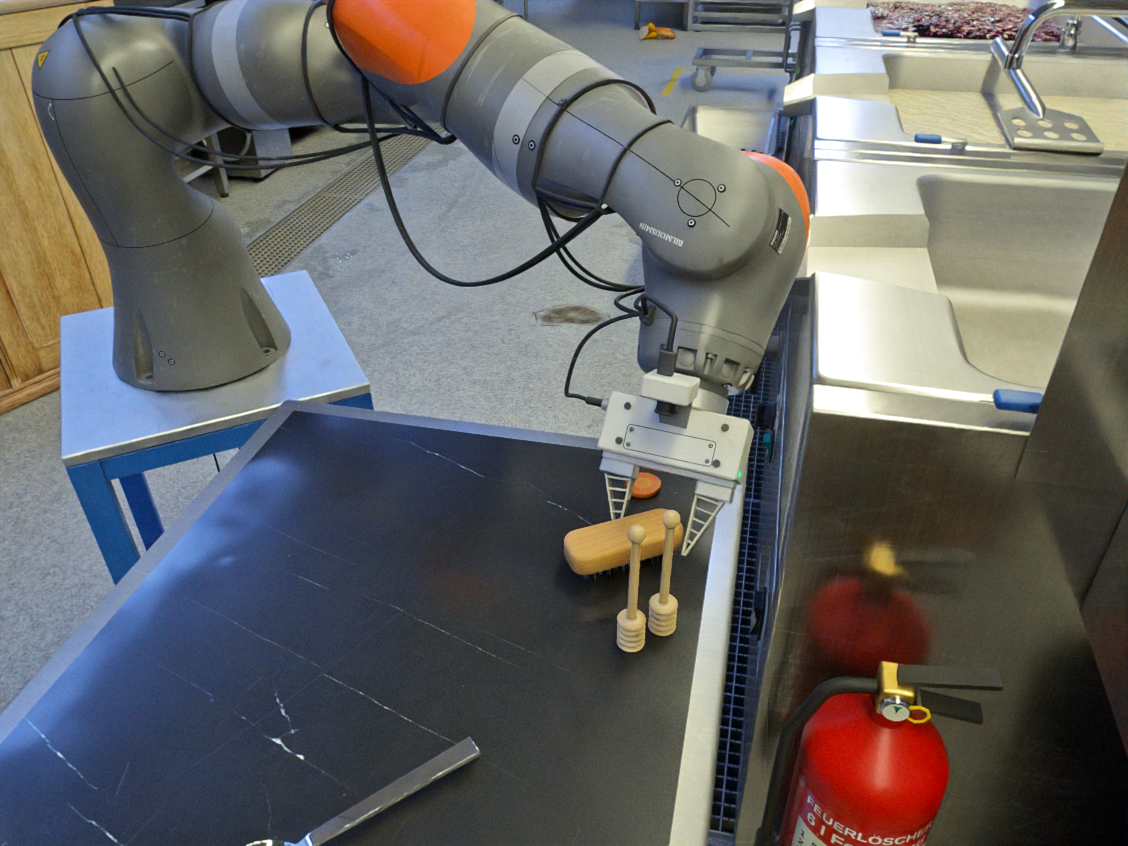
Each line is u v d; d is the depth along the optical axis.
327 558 0.714
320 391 1.162
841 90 1.883
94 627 0.656
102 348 1.263
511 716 0.587
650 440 0.689
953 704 0.870
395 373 2.611
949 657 0.949
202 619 0.661
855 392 0.839
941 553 0.874
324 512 0.762
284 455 0.831
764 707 1.062
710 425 0.678
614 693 0.601
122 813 0.532
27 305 2.440
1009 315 1.389
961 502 0.836
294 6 0.906
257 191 3.912
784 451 1.165
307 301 1.380
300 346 1.262
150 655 0.633
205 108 1.044
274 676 0.616
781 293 0.688
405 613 0.664
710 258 0.639
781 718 1.066
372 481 0.797
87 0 2.300
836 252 1.202
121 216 1.050
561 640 0.640
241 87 0.917
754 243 0.635
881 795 0.868
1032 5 2.920
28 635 1.780
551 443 0.844
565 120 0.720
